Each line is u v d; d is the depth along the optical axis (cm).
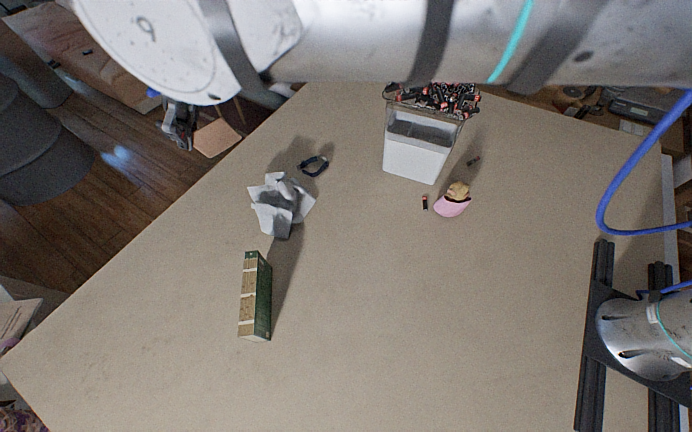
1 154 152.6
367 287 66.7
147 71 16.4
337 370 57.3
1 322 92.3
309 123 100.0
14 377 57.9
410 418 52.7
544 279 66.8
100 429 52.8
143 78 17.0
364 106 104.6
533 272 67.8
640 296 59.3
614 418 52.0
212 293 66.7
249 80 16.0
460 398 54.2
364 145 93.2
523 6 11.5
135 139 212.0
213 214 79.3
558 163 86.9
